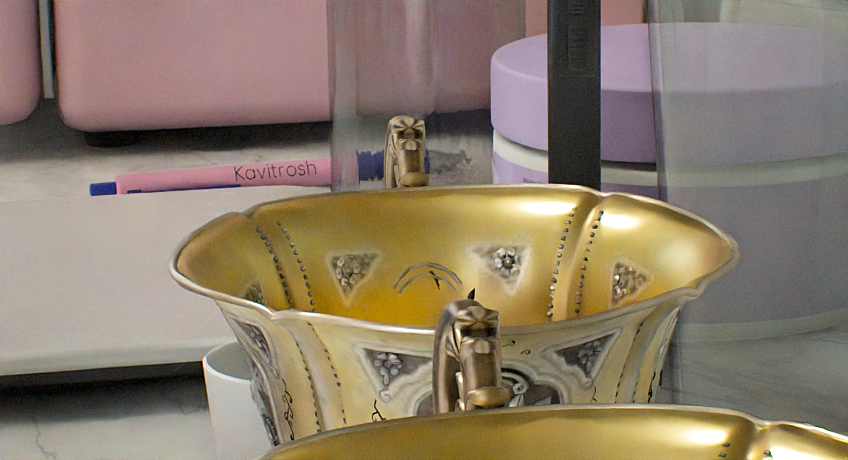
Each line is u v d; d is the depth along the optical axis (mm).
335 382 355
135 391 585
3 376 571
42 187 818
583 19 516
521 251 417
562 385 353
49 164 856
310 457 283
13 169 849
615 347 356
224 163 852
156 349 565
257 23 860
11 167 852
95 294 609
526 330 336
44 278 626
